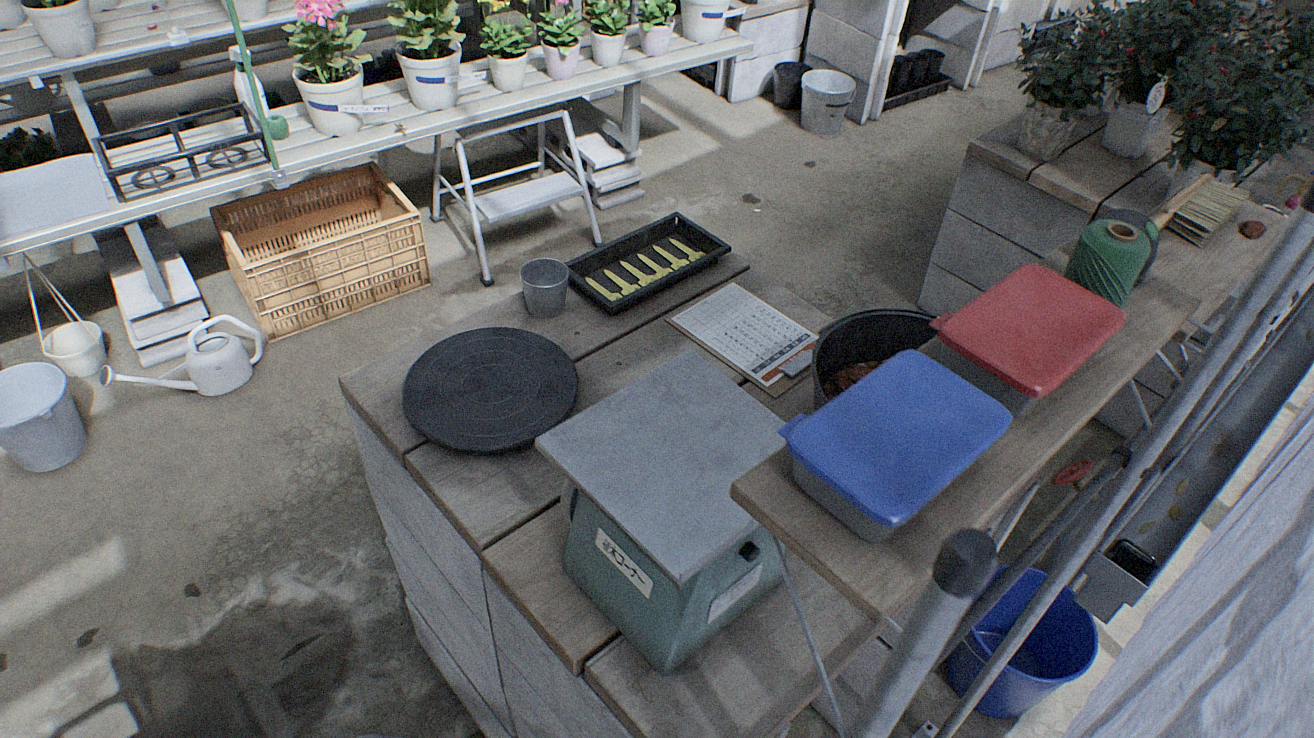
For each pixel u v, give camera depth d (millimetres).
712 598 861
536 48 2726
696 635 894
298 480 2060
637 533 768
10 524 1917
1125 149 2215
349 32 3309
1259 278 812
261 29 2240
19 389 2047
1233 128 1778
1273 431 2351
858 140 3483
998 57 4075
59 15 1953
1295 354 1795
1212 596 977
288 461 2101
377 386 1201
